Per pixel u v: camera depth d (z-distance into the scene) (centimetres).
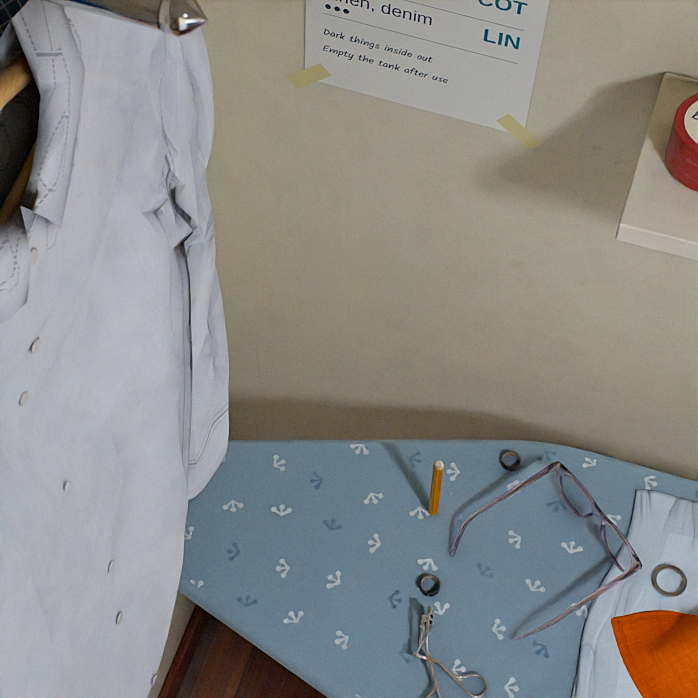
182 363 126.3
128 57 97.7
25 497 104.9
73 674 121.6
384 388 194.7
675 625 159.4
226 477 169.2
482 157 155.7
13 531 98.8
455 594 162.4
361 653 158.9
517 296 171.7
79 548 115.4
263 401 206.2
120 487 125.0
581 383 181.0
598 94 144.3
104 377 115.5
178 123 107.1
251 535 165.6
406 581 163.1
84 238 97.8
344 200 167.7
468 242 166.9
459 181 159.6
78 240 96.9
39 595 108.8
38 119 93.3
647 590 162.8
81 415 115.9
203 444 141.1
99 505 120.4
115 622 132.5
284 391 202.6
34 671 108.5
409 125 155.3
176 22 68.7
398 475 169.6
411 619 160.9
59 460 113.7
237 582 162.8
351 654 158.8
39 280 92.9
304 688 249.3
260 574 163.3
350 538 165.6
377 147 159.3
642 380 177.0
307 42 150.2
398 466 170.2
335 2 145.0
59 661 115.9
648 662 157.9
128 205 107.6
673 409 179.5
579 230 160.0
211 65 157.3
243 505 167.4
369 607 161.5
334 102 156.0
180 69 105.1
